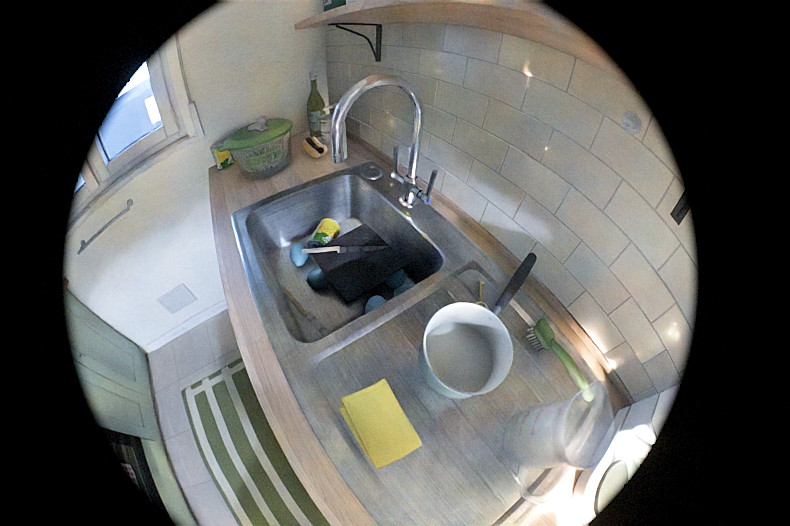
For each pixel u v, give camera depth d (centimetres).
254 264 49.5
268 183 69.2
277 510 75.2
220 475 80.7
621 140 19.3
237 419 101.7
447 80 41.4
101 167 42.4
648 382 24.8
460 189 56.9
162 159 61.8
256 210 61.2
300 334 55.7
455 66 37.3
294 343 39.7
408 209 61.8
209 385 110.0
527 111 31.5
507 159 41.2
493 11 12.8
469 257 52.9
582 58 15.2
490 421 33.1
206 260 109.4
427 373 34.2
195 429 93.0
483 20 18.7
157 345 115.7
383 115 66.5
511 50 25.6
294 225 72.9
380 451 29.8
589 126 23.2
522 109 32.1
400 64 48.5
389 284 64.8
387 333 42.4
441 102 46.6
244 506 72.7
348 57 62.4
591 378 35.3
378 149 78.9
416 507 25.2
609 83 15.3
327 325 60.4
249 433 98.3
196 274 110.1
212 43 42.1
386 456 29.2
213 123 67.5
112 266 67.5
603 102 18.4
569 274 39.7
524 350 40.4
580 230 33.9
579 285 38.3
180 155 66.7
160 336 114.4
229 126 72.9
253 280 46.9
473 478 27.6
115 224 59.6
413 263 65.5
